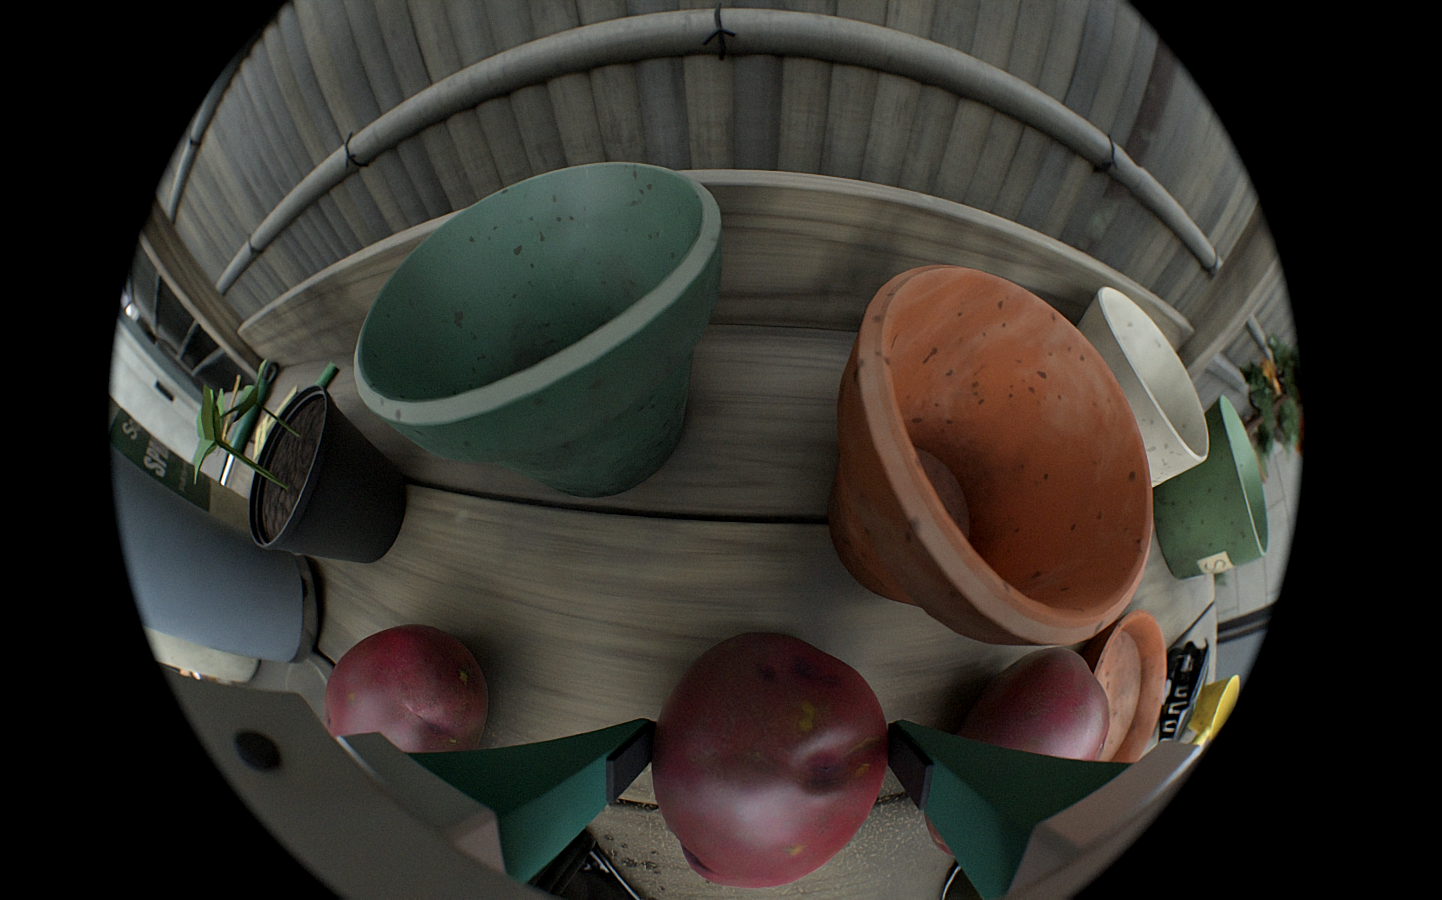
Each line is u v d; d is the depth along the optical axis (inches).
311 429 4.00
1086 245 9.86
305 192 8.15
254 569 2.89
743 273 6.79
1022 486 4.25
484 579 5.45
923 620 4.80
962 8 3.91
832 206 5.24
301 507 3.16
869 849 2.64
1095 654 3.13
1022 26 3.32
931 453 6.08
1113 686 2.79
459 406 2.29
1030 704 2.23
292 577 4.00
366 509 4.80
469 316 5.13
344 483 4.22
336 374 8.68
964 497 5.62
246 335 7.12
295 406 4.37
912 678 4.32
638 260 5.67
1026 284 5.60
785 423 6.83
